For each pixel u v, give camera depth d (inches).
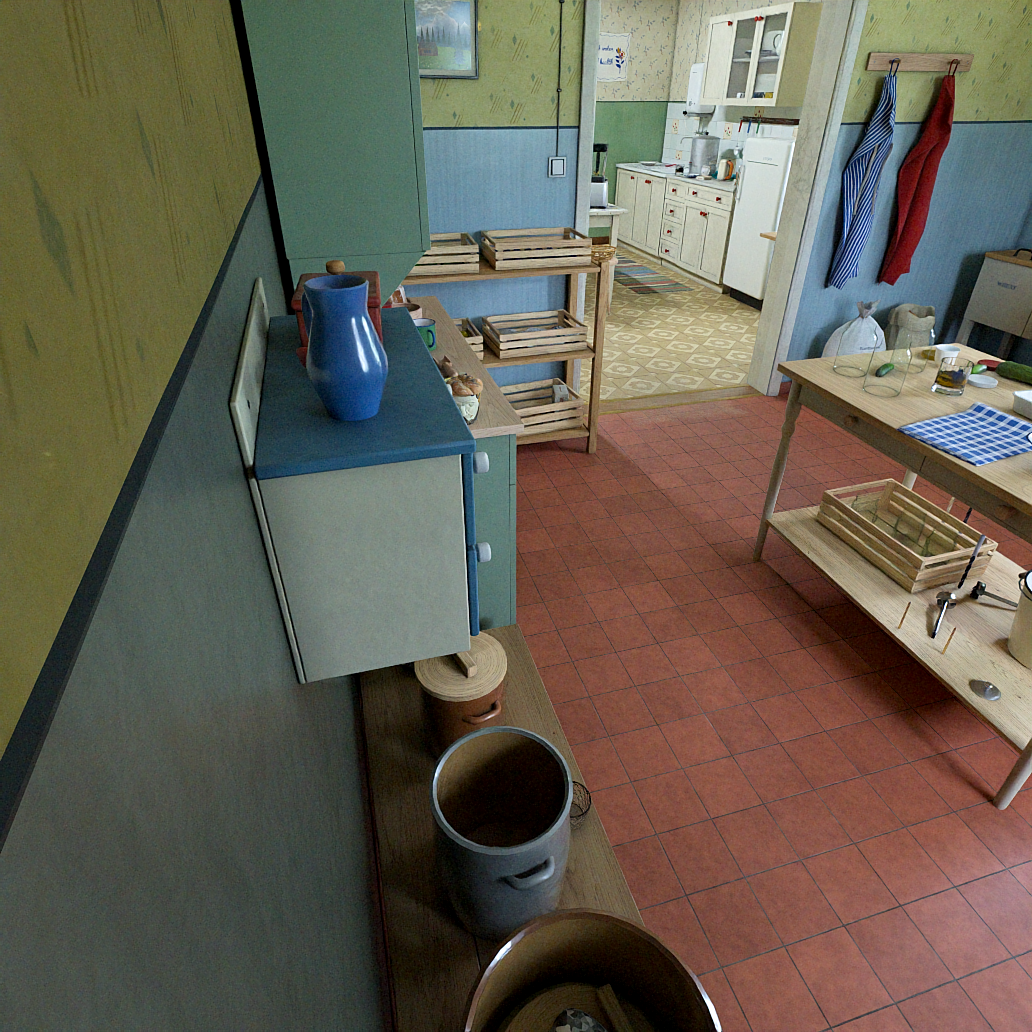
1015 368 78.91
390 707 61.06
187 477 12.86
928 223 142.21
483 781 48.28
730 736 72.54
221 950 10.48
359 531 21.91
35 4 8.68
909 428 67.53
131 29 13.86
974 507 62.94
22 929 5.35
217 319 19.02
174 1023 8.16
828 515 94.40
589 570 97.79
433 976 42.46
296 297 26.57
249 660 16.18
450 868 40.95
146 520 10.00
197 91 21.86
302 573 22.15
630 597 92.55
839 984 52.35
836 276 139.63
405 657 25.42
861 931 55.66
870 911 57.02
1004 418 68.31
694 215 239.03
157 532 10.45
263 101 44.11
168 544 10.94
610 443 133.28
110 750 7.52
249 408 20.65
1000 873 59.80
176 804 9.43
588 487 118.39
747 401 151.46
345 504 21.24
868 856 61.13
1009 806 65.42
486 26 102.13
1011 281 136.68
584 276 126.79
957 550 86.44
